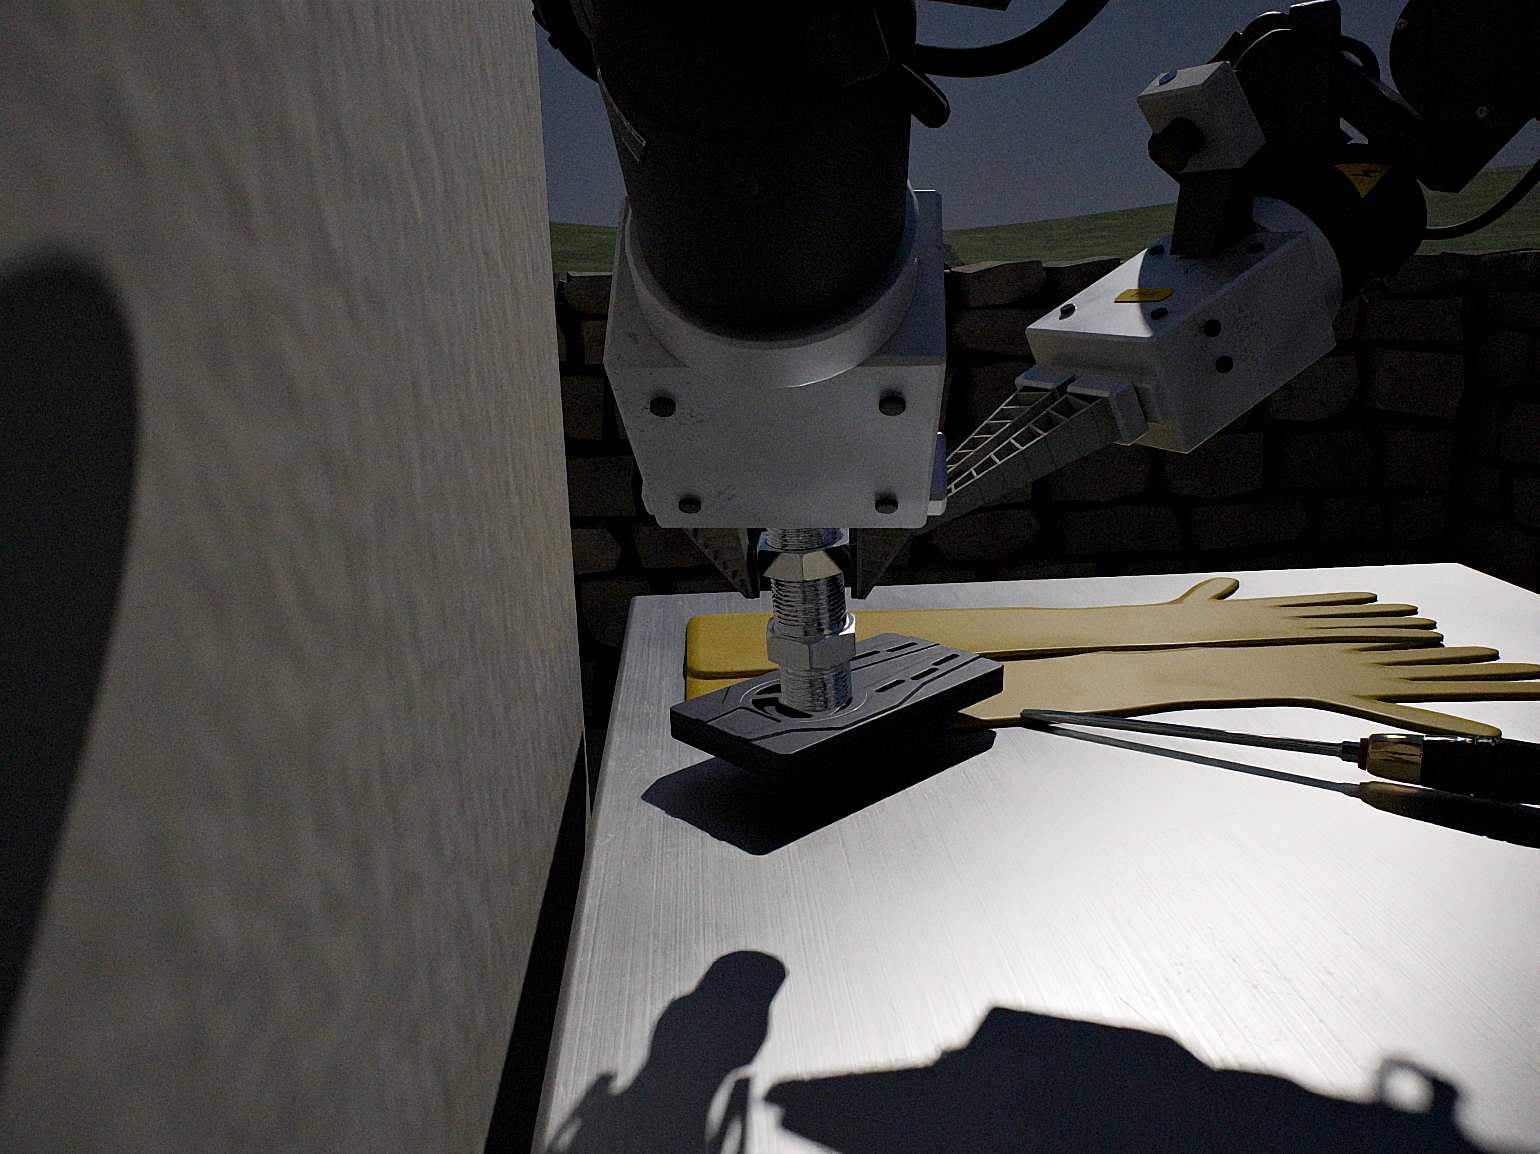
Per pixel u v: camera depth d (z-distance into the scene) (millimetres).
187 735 183
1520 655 650
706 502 311
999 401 2795
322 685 248
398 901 300
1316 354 443
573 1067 332
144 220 175
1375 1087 317
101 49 164
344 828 259
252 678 210
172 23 188
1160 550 2990
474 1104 381
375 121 308
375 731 286
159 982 170
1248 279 421
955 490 423
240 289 211
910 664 573
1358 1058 328
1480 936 385
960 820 473
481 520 434
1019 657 658
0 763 134
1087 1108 311
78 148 157
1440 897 409
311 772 239
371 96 305
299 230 245
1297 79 460
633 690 628
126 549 166
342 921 255
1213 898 412
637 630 732
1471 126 442
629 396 265
